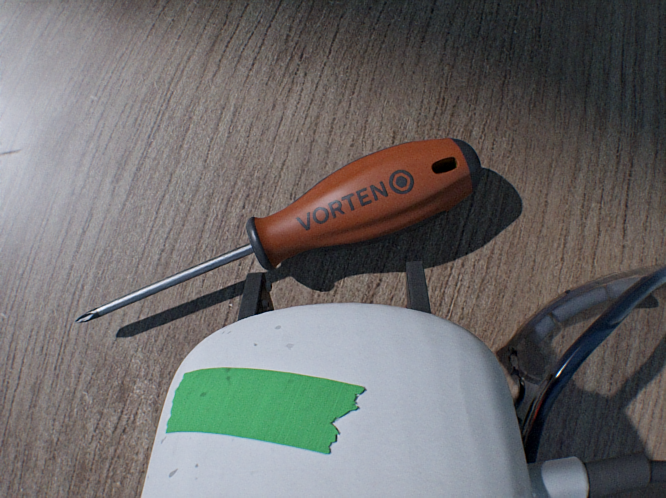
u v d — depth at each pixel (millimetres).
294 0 184
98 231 180
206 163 180
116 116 183
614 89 175
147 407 173
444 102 178
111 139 183
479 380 89
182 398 91
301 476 69
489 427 81
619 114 174
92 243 179
